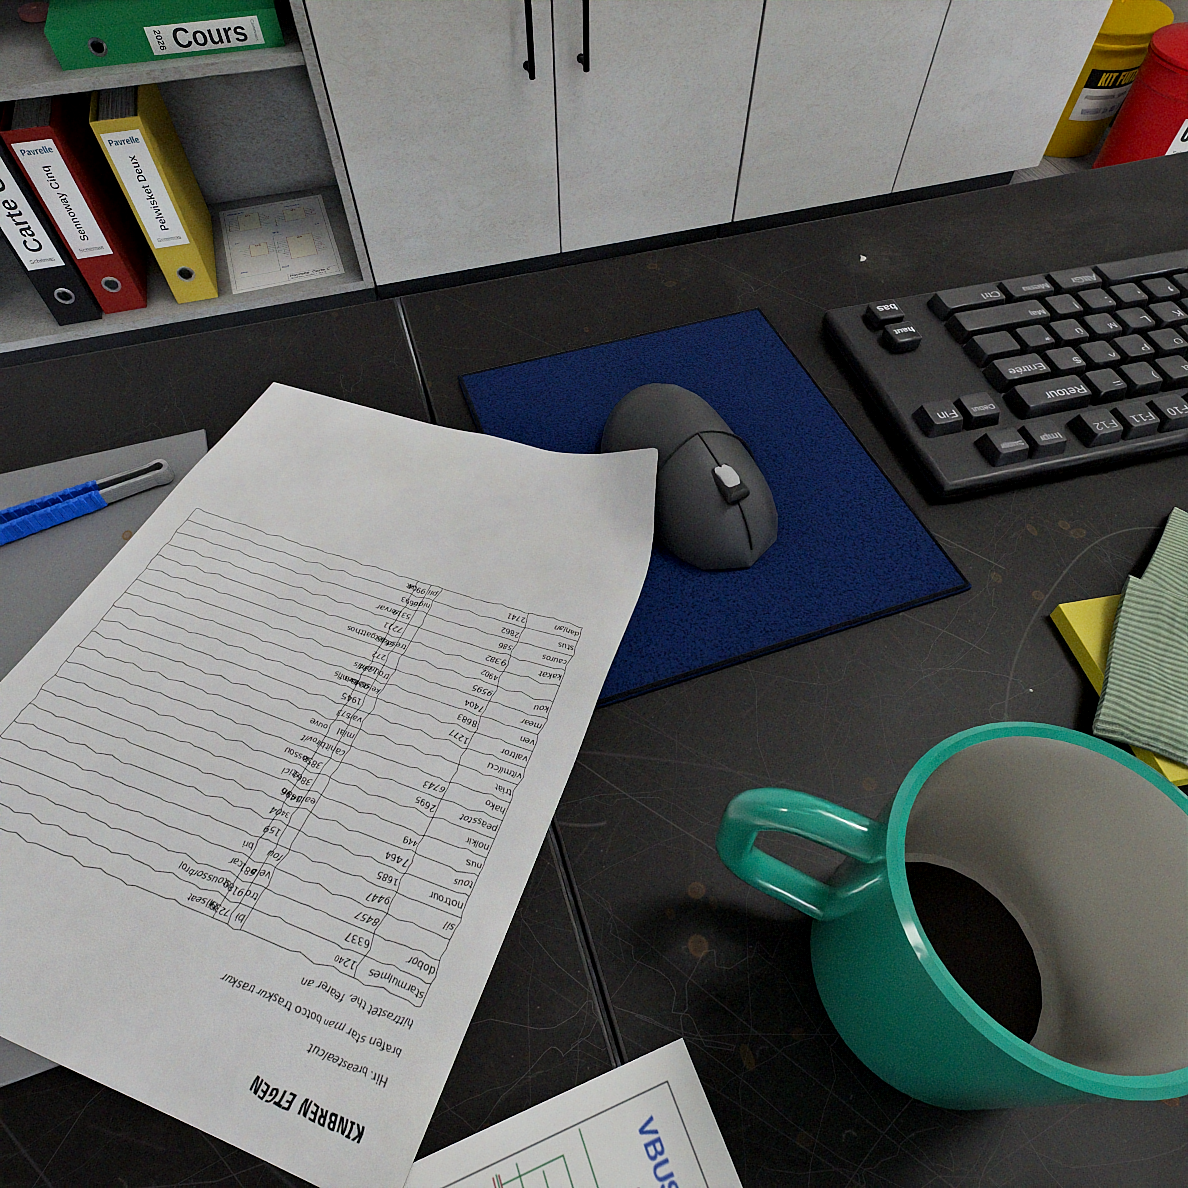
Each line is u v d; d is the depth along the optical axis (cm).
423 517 35.8
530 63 130.5
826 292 45.4
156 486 36.6
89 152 139.7
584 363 41.4
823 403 39.7
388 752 29.4
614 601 32.8
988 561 34.6
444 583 33.7
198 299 150.7
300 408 39.7
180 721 29.8
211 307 149.9
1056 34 158.9
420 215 148.3
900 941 17.6
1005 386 38.6
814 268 46.7
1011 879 25.4
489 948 25.6
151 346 42.4
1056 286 42.8
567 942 25.8
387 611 32.9
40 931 25.7
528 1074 23.7
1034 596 33.5
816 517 35.5
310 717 30.1
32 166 126.9
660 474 33.6
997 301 42.0
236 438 38.4
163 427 39.0
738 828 21.3
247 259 158.4
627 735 29.9
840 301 44.9
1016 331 40.4
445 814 28.1
